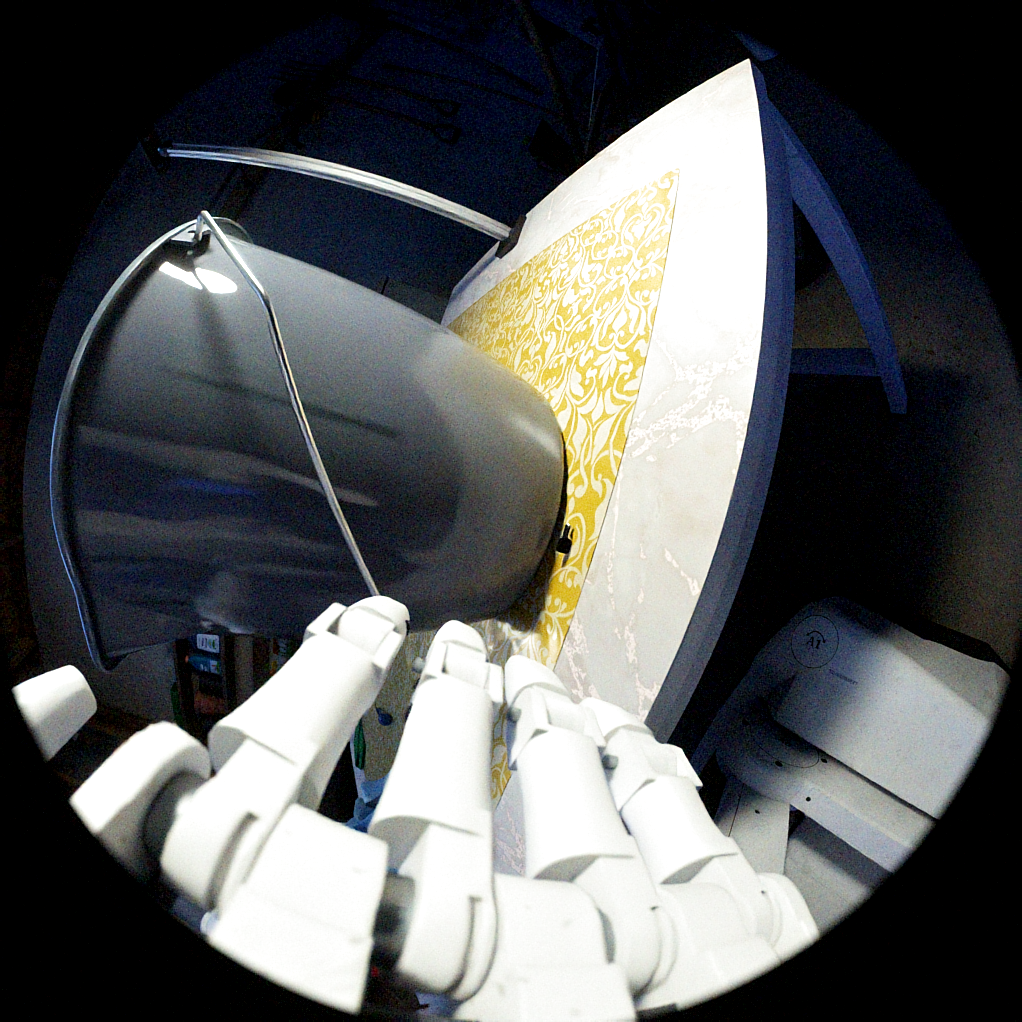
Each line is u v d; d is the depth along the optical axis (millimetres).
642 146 225
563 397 272
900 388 390
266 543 140
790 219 152
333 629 57
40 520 784
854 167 440
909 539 435
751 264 136
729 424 145
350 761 1688
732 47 679
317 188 1117
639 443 195
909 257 386
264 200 1028
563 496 248
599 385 235
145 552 111
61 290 627
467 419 190
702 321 164
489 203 1468
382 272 1359
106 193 583
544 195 1570
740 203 139
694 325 169
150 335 96
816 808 210
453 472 183
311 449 132
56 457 70
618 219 244
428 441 174
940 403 380
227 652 1228
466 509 191
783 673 361
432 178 1320
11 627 636
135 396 95
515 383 236
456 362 199
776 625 670
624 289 226
